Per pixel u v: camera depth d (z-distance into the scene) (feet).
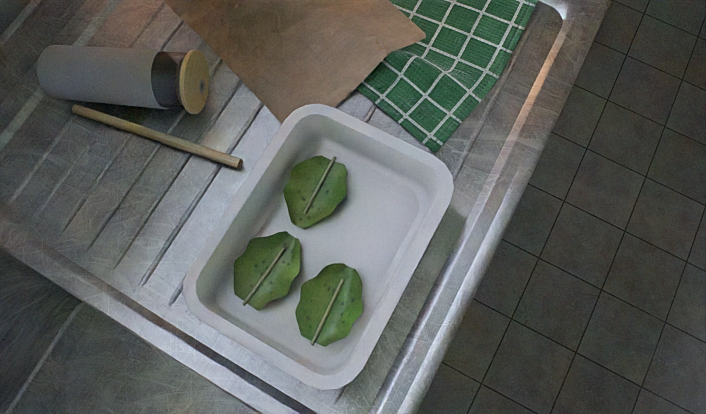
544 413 4.610
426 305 2.005
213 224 2.146
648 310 4.860
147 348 2.960
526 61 2.340
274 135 2.264
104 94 2.169
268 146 2.058
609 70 5.693
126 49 2.165
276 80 2.336
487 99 2.285
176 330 2.007
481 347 4.814
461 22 2.405
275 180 2.125
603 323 4.839
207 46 2.425
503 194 2.122
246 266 2.042
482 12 2.420
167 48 2.430
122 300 2.042
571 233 5.124
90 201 2.198
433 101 2.274
